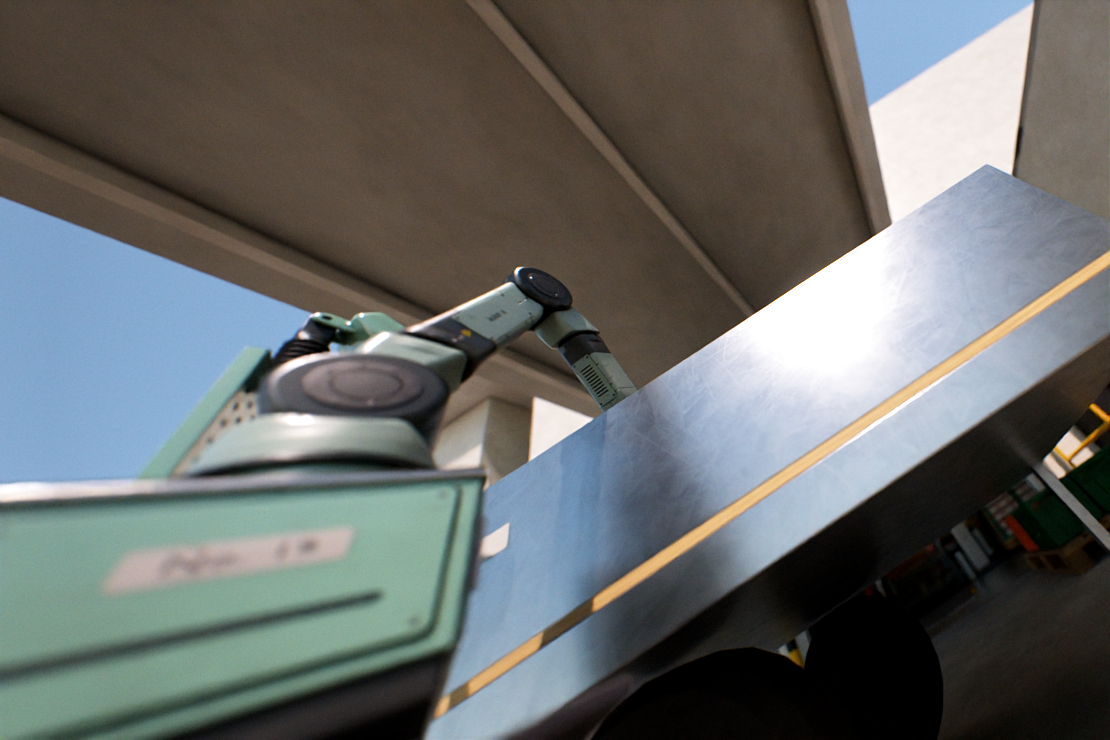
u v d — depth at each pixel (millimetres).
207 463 264
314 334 483
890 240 630
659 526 478
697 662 497
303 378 325
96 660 171
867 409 472
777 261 3584
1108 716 710
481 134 2006
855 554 665
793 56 2459
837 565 651
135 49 1402
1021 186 599
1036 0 1969
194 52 1462
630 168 2372
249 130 1646
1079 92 2055
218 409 348
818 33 2407
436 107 1863
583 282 2823
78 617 176
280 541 229
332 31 1576
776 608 655
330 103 1700
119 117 1480
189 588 199
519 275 614
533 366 3017
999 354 455
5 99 1351
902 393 469
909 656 1106
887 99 8310
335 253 2053
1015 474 1131
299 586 221
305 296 2116
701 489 487
